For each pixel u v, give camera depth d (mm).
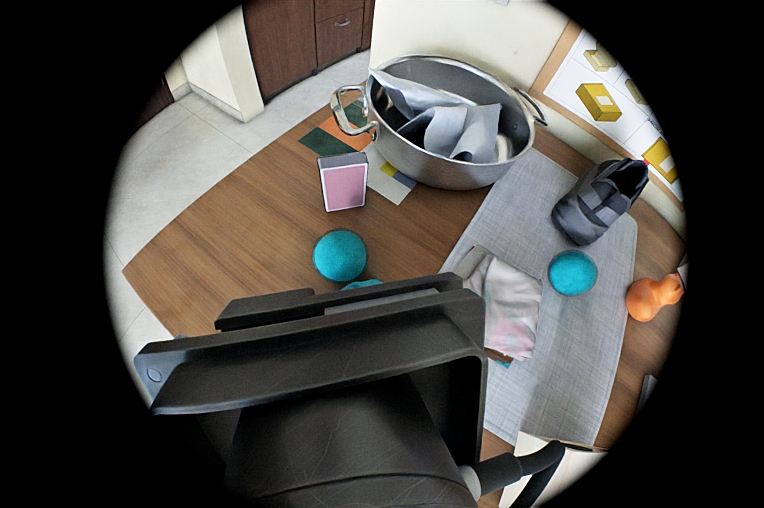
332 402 51
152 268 296
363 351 63
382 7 559
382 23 593
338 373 55
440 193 423
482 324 83
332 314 75
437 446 50
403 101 454
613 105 441
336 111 361
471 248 375
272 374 56
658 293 343
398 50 631
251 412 54
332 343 67
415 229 385
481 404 66
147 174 1164
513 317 325
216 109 1424
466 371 72
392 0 533
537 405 298
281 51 1323
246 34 1077
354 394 54
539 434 283
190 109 1398
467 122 461
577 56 417
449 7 487
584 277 326
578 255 341
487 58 532
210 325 283
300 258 337
